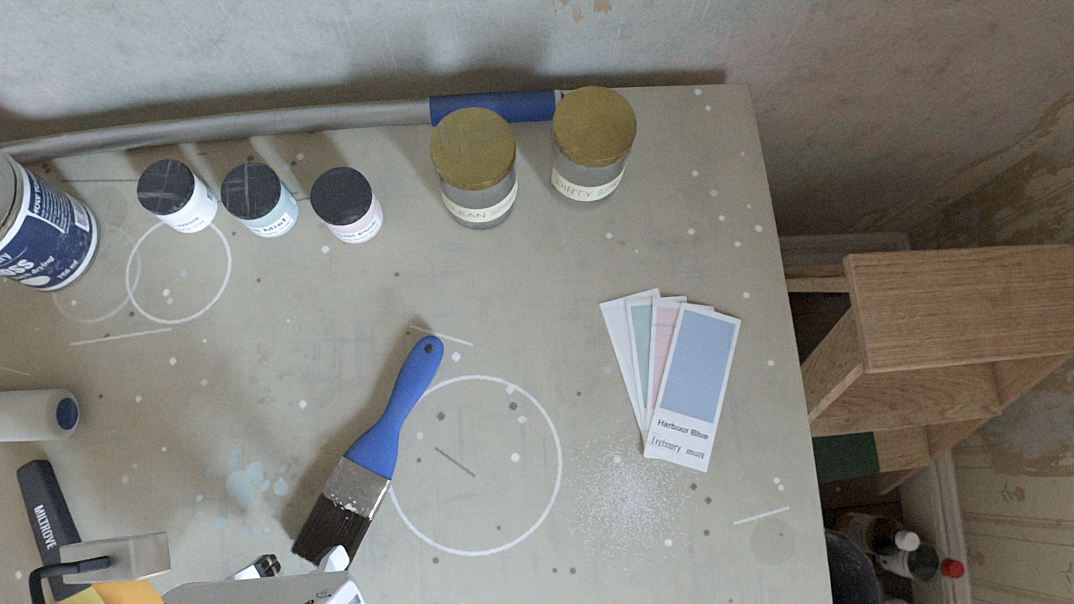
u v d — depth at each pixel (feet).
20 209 1.592
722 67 2.218
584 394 1.887
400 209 2.012
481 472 1.826
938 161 3.100
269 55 1.953
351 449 1.781
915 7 1.897
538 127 2.092
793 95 2.427
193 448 1.820
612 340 1.924
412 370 1.833
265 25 1.811
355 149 2.058
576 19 1.917
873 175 3.248
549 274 1.973
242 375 1.875
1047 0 1.822
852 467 3.492
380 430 1.793
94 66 1.875
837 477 3.477
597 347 1.921
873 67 2.244
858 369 2.460
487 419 1.862
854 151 2.951
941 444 3.566
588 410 1.876
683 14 1.920
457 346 1.912
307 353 1.896
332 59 2.011
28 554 1.726
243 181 1.807
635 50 2.093
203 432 1.832
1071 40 2.034
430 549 1.773
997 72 2.273
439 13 1.843
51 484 1.736
